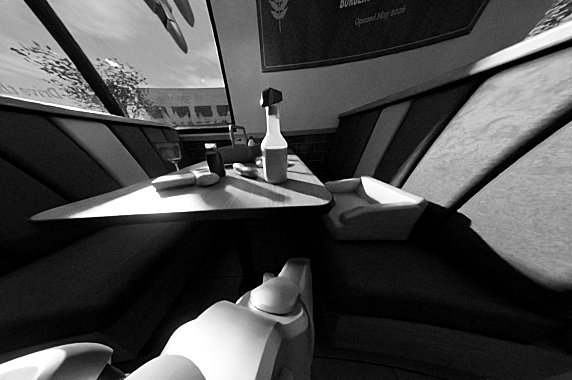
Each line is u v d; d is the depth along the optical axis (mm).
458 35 1013
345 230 481
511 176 358
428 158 497
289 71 1071
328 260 455
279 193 337
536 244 331
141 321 546
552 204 323
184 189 406
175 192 387
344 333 461
